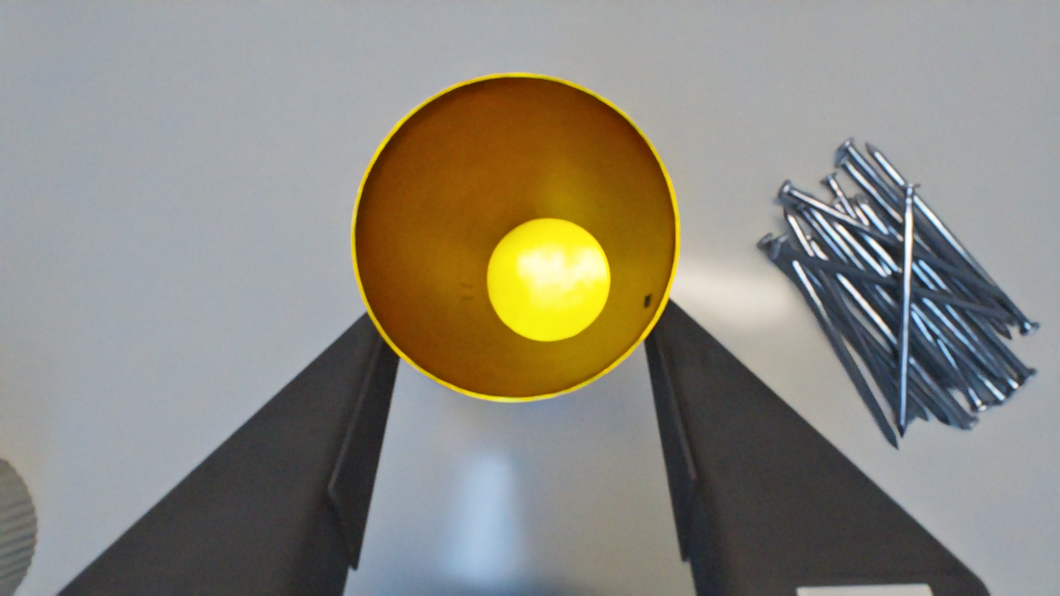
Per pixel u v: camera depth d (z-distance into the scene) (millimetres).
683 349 156
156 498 321
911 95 305
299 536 117
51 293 328
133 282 326
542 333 303
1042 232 299
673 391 145
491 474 311
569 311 302
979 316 299
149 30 330
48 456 325
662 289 163
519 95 171
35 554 324
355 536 138
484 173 223
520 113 183
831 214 288
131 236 326
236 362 321
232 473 129
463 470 312
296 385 151
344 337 166
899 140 304
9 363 328
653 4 314
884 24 307
